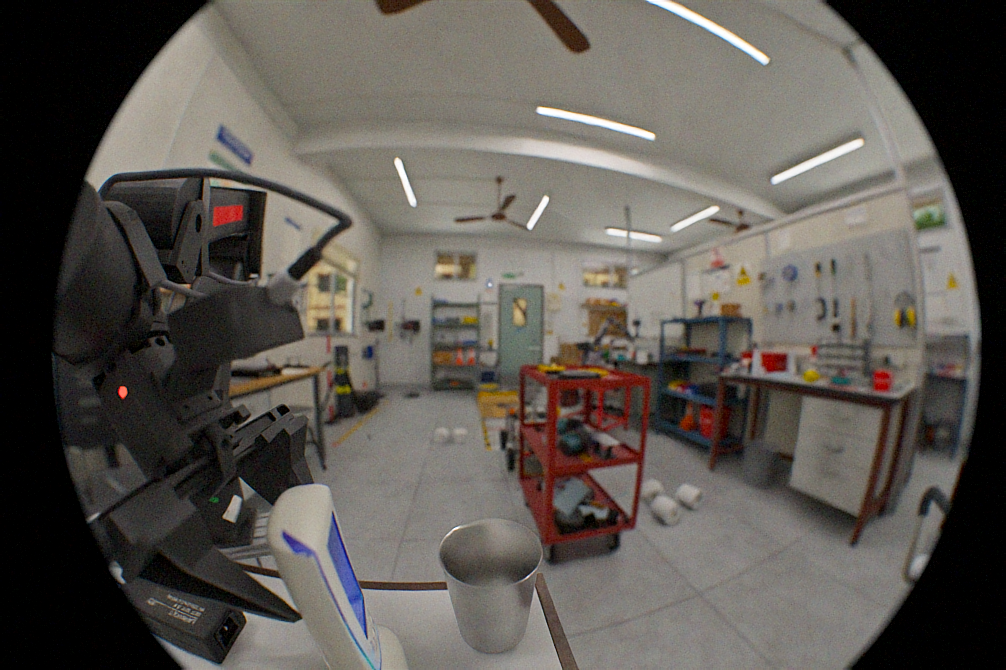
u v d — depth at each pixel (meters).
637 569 0.999
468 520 1.396
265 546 0.202
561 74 1.681
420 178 3.204
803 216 1.452
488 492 1.703
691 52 1.279
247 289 0.082
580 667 0.585
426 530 1.283
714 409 2.081
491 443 2.578
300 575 0.084
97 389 0.060
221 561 0.070
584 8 1.102
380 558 1.040
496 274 5.550
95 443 0.450
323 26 1.043
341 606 0.094
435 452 2.315
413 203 3.759
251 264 0.293
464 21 1.216
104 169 0.420
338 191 3.045
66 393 0.346
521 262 5.616
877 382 0.790
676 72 1.492
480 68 1.632
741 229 2.996
